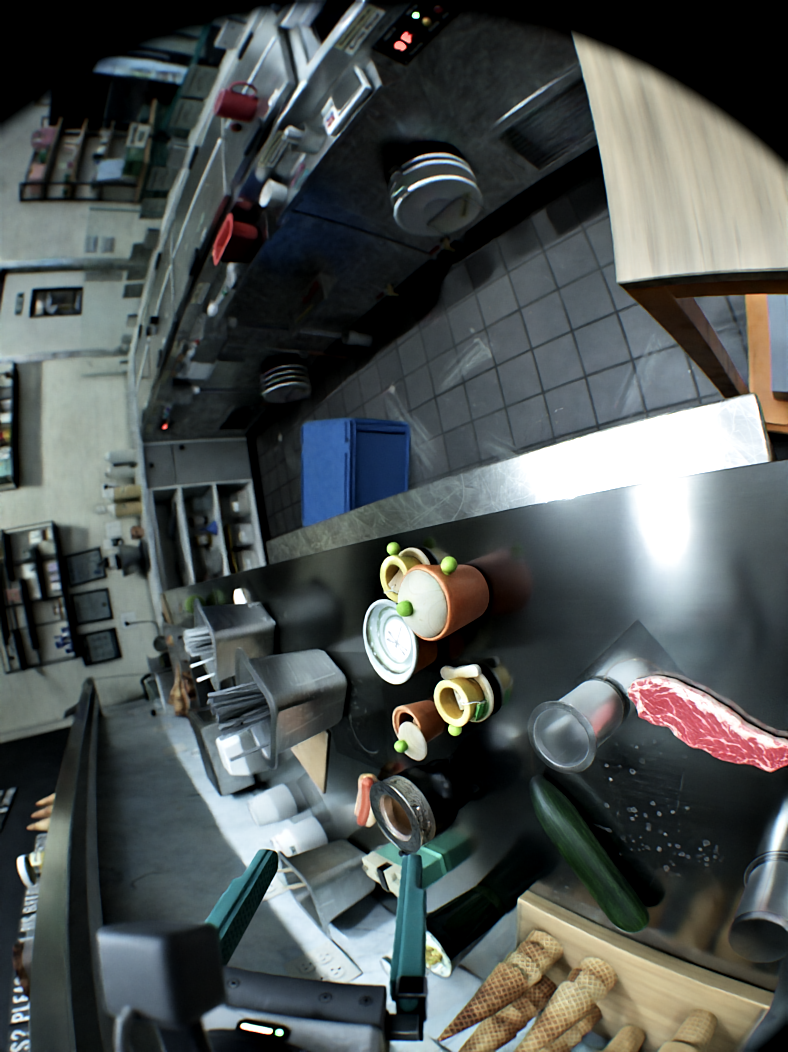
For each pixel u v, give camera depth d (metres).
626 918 0.284
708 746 0.245
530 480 0.415
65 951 0.366
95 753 1.578
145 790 1.440
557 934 0.371
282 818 1.055
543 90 0.516
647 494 0.271
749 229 0.133
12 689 2.372
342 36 0.391
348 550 0.615
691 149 0.133
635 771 0.309
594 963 0.320
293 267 1.235
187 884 0.887
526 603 0.383
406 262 1.298
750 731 0.218
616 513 0.295
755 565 0.214
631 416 1.004
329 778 0.841
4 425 2.243
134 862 0.975
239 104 0.598
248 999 0.111
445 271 1.377
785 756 0.196
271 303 1.438
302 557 0.740
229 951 0.157
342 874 0.714
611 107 0.154
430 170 0.775
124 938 0.068
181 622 1.969
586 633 0.336
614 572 0.306
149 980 0.062
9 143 1.806
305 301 1.382
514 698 0.414
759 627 0.216
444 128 0.677
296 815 1.097
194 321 1.427
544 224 1.003
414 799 0.430
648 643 0.290
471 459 1.519
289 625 0.844
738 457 0.246
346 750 0.747
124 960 0.065
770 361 0.573
